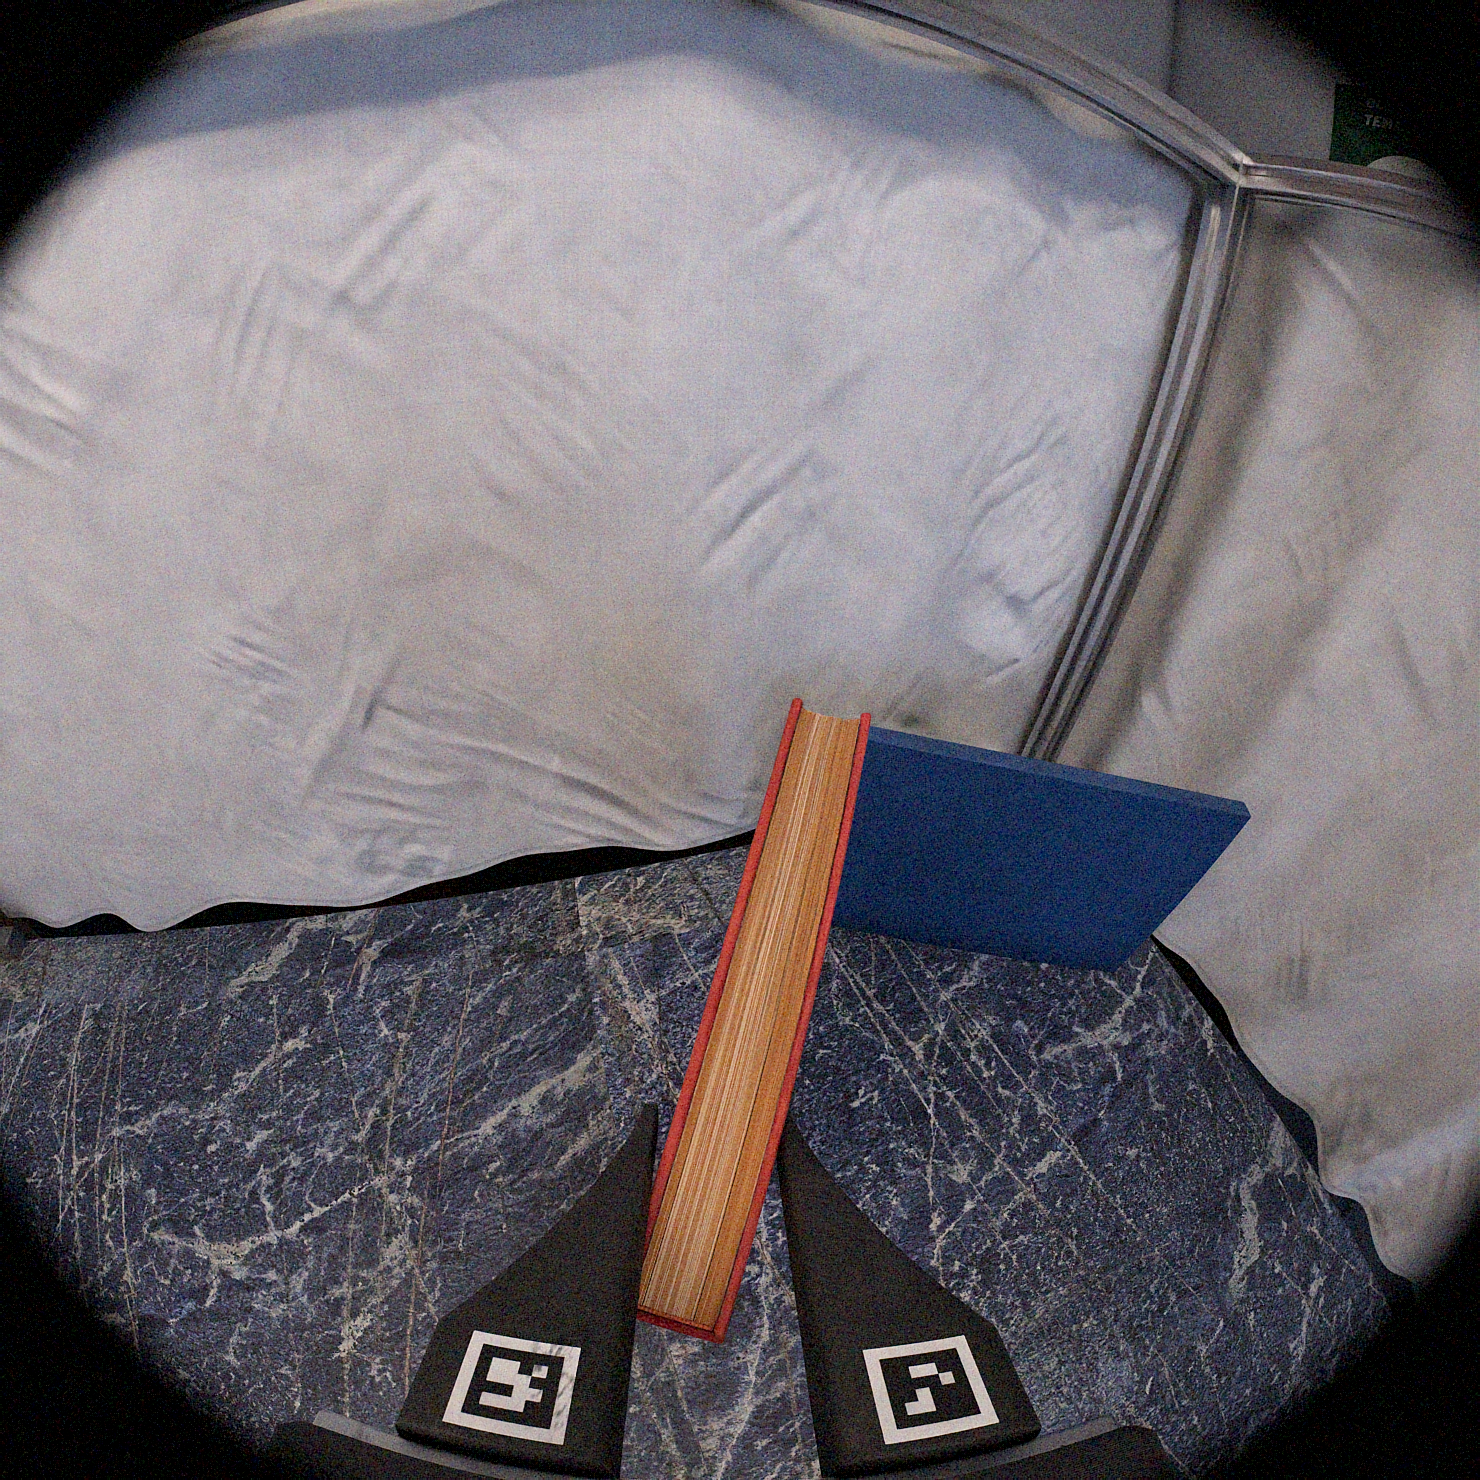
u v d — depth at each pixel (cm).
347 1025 38.8
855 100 23.6
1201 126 22.2
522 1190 31.9
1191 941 47.3
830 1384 6.0
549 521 35.4
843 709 53.4
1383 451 25.3
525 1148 34.2
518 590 37.9
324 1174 29.6
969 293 32.2
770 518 39.0
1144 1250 28.3
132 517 24.0
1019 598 51.1
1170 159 26.9
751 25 19.0
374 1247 26.6
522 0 15.9
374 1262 25.9
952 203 28.4
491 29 16.6
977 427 39.2
